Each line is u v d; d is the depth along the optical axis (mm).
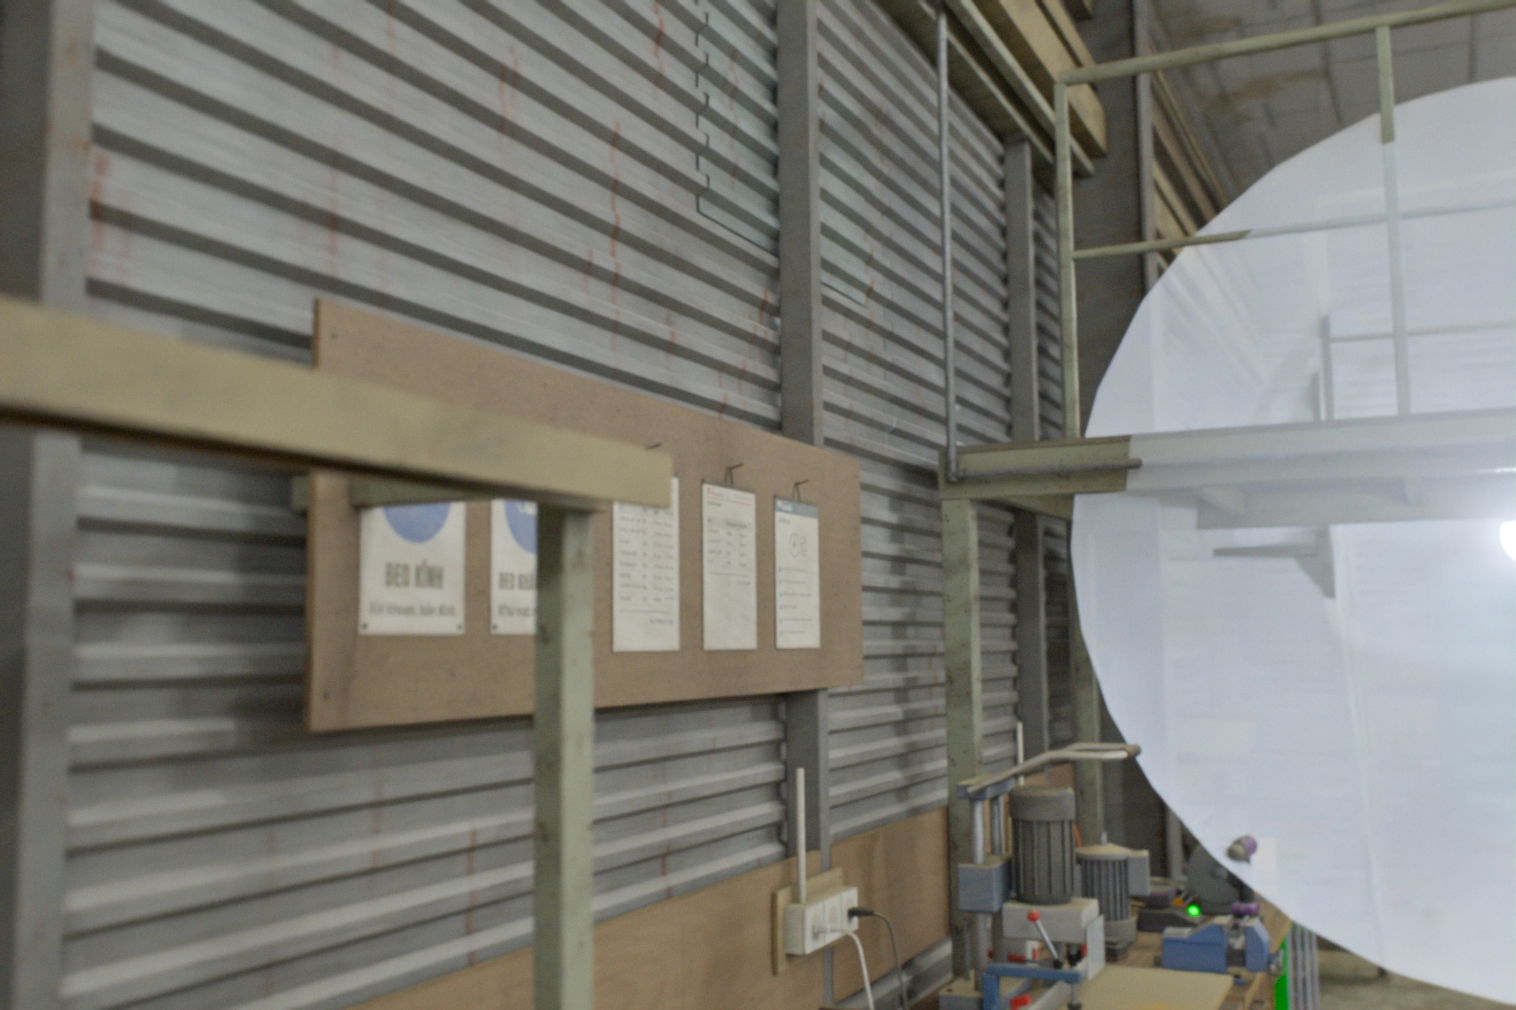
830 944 2903
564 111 2357
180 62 1622
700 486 2496
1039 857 3067
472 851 2043
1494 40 6267
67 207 1368
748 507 2660
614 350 2478
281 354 1756
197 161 1622
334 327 1678
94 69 1528
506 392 1985
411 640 1773
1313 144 7580
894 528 3705
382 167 1911
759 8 3104
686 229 2739
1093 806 4894
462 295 2094
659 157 2618
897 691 3674
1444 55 6426
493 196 2177
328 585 1645
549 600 1542
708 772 2712
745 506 2649
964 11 3789
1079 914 3012
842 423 3429
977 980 3073
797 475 2879
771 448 2773
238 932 1644
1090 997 3127
